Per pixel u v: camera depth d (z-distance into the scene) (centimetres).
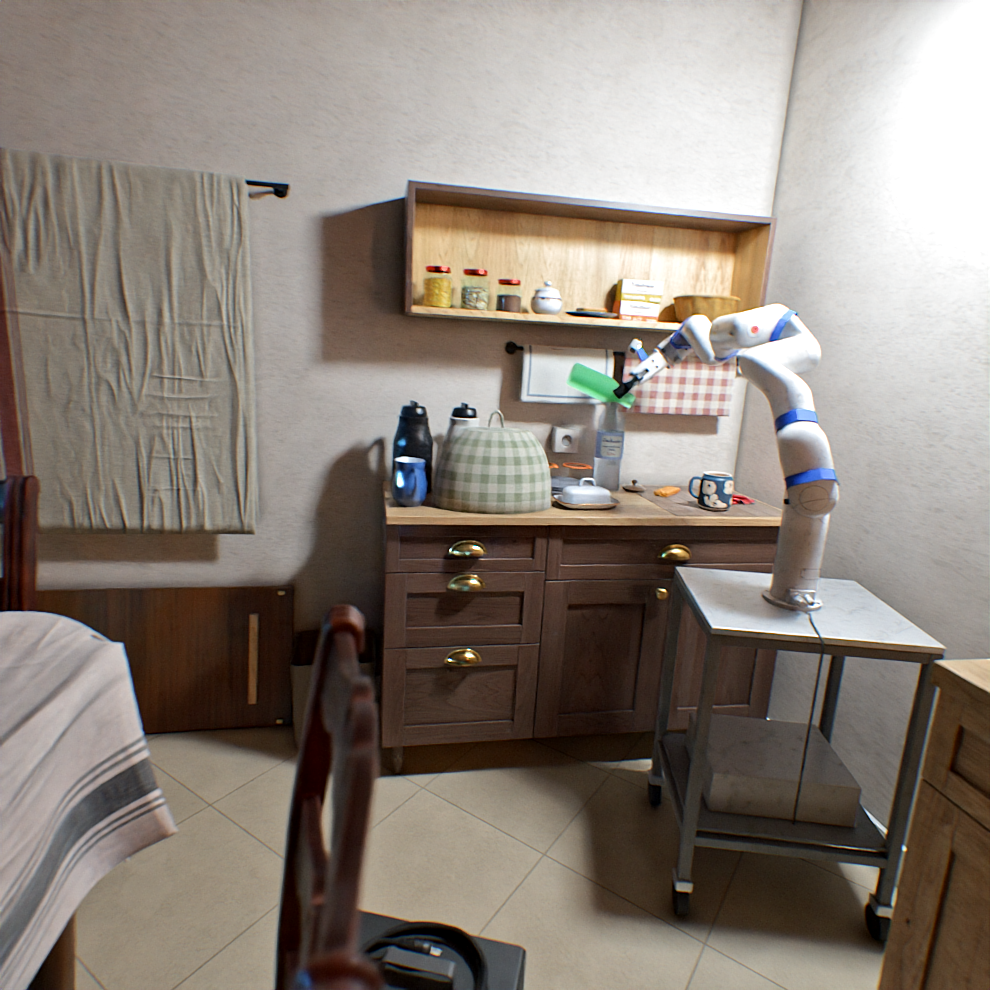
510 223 197.1
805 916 148.8
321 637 65.7
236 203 177.1
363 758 43.2
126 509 189.3
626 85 196.2
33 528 121.1
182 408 186.1
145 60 172.9
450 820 171.6
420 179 191.4
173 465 189.1
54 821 81.1
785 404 138.5
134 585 202.4
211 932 136.5
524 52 189.0
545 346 203.0
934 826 101.3
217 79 176.7
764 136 207.2
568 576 179.7
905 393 159.0
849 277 178.1
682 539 184.5
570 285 204.6
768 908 150.3
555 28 189.1
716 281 213.1
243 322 184.0
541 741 208.5
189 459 189.5
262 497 203.5
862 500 172.1
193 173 173.7
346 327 196.8
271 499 204.2
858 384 174.1
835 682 170.1
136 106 174.7
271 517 205.4
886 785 163.6
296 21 177.1
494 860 159.1
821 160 190.1
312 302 193.4
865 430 171.4
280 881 149.9
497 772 192.0
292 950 70.3
